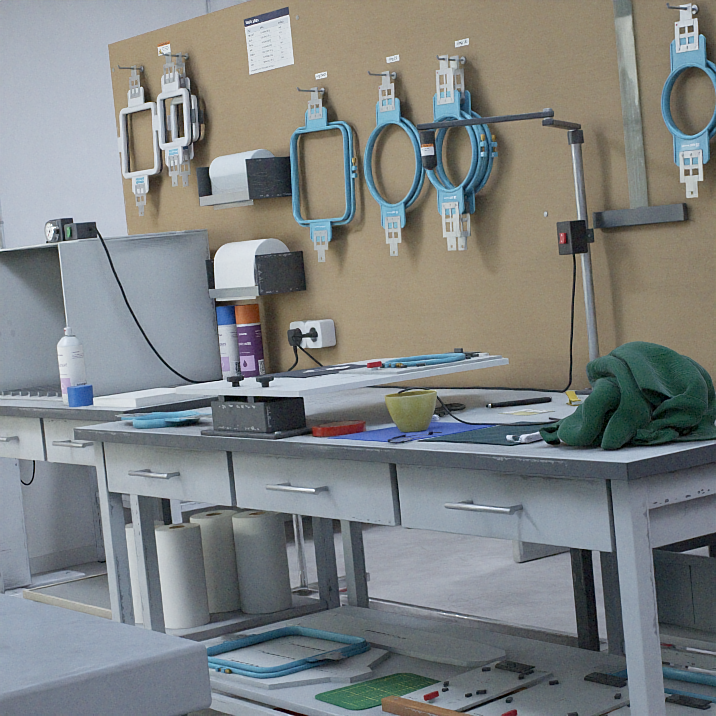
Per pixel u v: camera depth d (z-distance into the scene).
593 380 2.898
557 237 3.666
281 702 3.615
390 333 4.337
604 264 3.709
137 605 4.508
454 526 3.019
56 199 7.239
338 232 4.463
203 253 4.828
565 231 3.644
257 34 4.651
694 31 3.395
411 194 4.152
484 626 4.817
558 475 2.743
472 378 4.103
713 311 3.479
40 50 7.199
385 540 7.150
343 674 3.723
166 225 5.149
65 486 7.259
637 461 2.632
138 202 5.166
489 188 3.976
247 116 4.737
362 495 3.227
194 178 4.993
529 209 3.877
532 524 2.854
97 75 7.355
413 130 4.136
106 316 4.647
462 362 3.588
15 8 7.133
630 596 2.690
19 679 0.854
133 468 3.922
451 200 3.976
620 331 3.694
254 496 3.527
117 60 5.268
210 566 4.546
